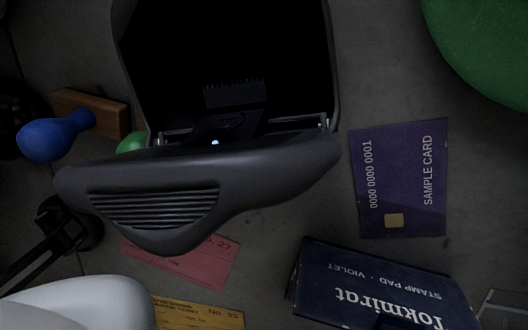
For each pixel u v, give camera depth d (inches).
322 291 7.56
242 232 10.30
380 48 6.70
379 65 6.88
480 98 6.76
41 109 9.20
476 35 5.79
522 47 5.83
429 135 7.35
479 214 8.12
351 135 7.78
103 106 8.30
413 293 8.13
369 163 8.05
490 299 9.43
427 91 6.92
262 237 10.21
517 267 8.66
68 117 7.99
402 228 8.81
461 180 7.77
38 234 12.94
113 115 8.33
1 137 8.59
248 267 11.09
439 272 9.30
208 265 11.48
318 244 9.36
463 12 5.66
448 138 7.33
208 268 11.57
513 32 5.78
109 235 11.93
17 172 11.30
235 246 10.60
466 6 5.63
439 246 8.88
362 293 7.76
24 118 9.14
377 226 8.96
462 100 6.85
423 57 6.61
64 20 7.98
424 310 7.63
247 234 10.29
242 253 10.80
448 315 7.64
